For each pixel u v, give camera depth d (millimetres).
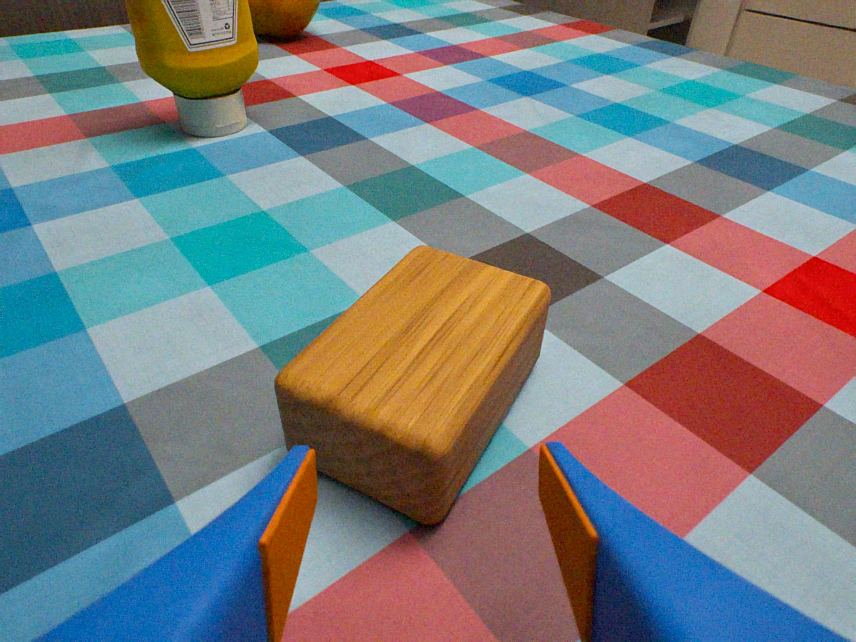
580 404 206
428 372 164
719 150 383
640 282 265
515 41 580
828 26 1461
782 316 248
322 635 144
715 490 180
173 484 176
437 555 161
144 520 167
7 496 172
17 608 148
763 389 214
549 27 627
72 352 219
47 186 319
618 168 358
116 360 217
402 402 155
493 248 284
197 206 307
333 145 374
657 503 176
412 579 155
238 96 376
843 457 191
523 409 203
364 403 155
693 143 391
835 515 174
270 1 522
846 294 261
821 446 194
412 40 573
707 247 289
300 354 170
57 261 265
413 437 147
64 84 445
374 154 365
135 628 65
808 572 161
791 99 463
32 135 371
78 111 404
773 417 204
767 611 67
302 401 160
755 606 68
